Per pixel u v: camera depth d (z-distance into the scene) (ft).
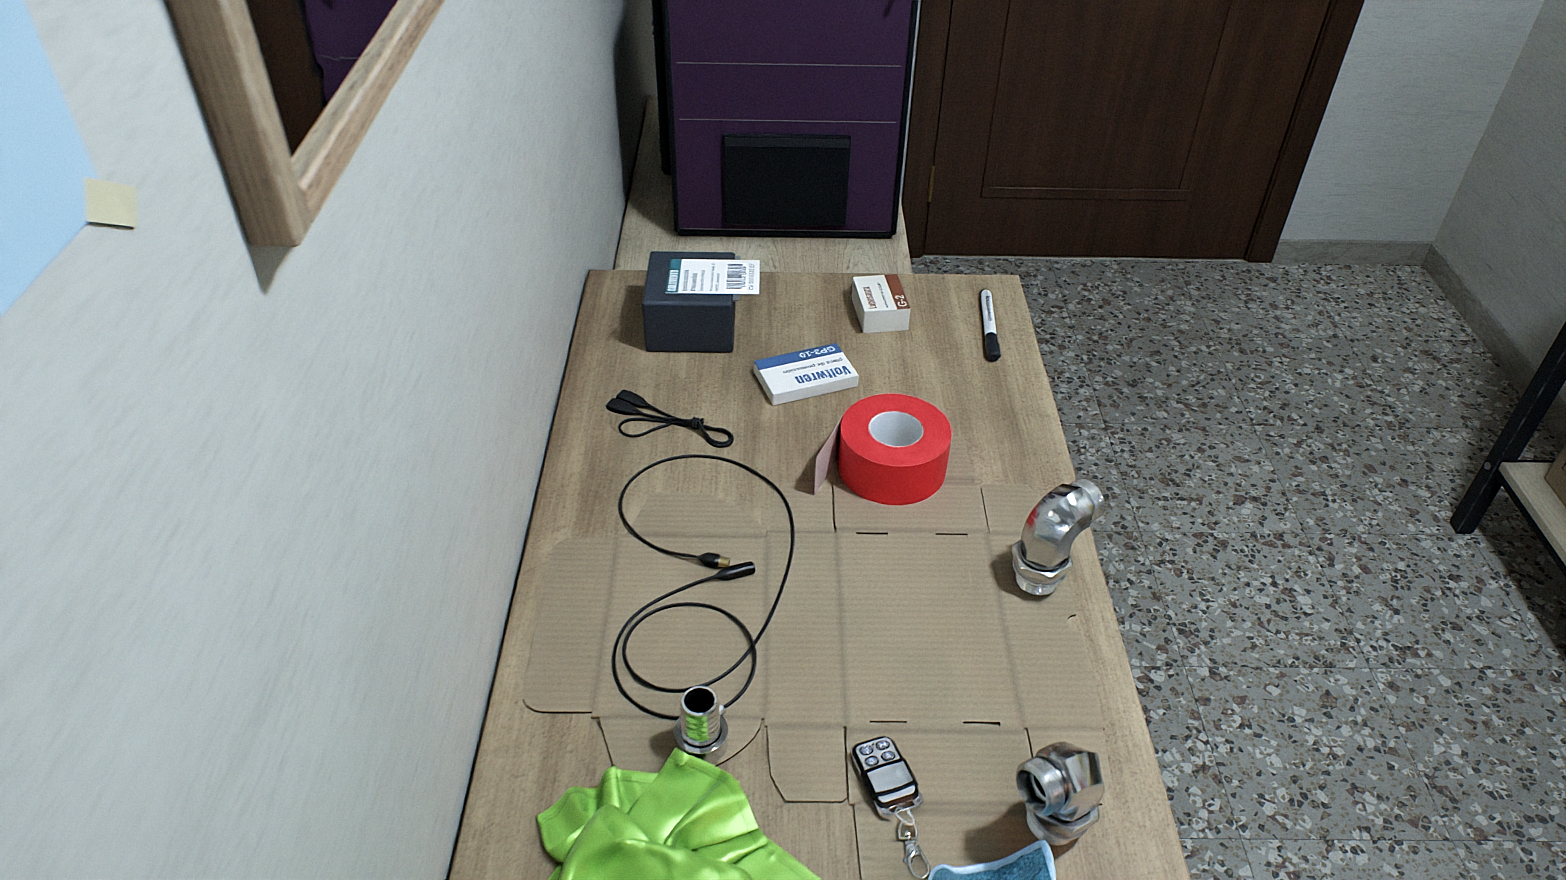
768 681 3.427
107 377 1.433
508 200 3.614
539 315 4.122
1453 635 6.806
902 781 3.125
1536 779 6.076
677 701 3.367
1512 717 6.371
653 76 7.989
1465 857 5.732
